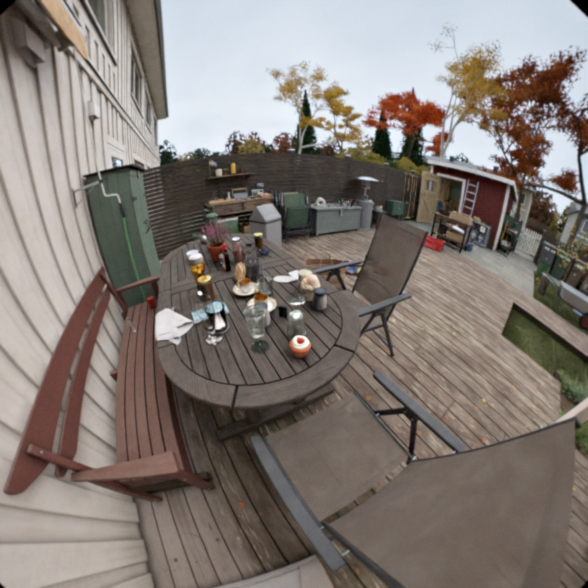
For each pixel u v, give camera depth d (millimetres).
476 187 4619
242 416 1269
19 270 393
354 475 636
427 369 1533
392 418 1214
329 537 547
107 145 1402
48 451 266
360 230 4909
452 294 2529
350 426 828
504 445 269
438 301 2384
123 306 1489
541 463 135
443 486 331
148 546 422
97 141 1123
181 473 568
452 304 2322
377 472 632
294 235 4415
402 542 214
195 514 664
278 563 477
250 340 839
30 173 399
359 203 4682
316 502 546
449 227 4674
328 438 788
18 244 392
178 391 1385
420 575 110
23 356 355
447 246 4447
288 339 848
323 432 811
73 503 265
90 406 738
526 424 822
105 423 809
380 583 336
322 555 264
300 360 756
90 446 567
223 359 751
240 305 1037
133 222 1452
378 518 365
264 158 3513
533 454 167
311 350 795
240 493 823
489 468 251
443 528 187
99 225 1269
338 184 4583
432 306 2294
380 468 645
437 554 134
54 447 337
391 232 1421
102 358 1104
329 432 811
